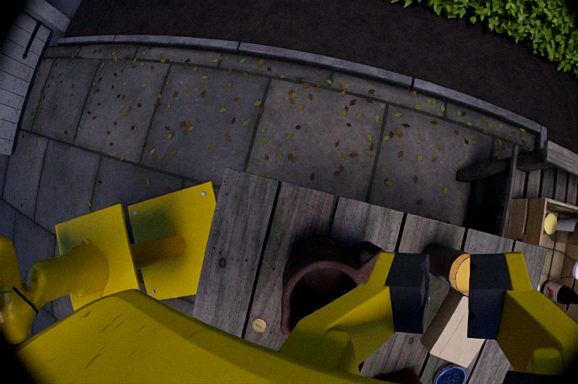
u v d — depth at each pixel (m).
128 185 1.297
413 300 0.061
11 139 1.323
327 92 1.247
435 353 0.394
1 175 1.422
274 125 1.256
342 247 0.385
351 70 1.204
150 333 0.053
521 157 0.706
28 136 1.408
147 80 1.335
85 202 1.317
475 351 0.387
